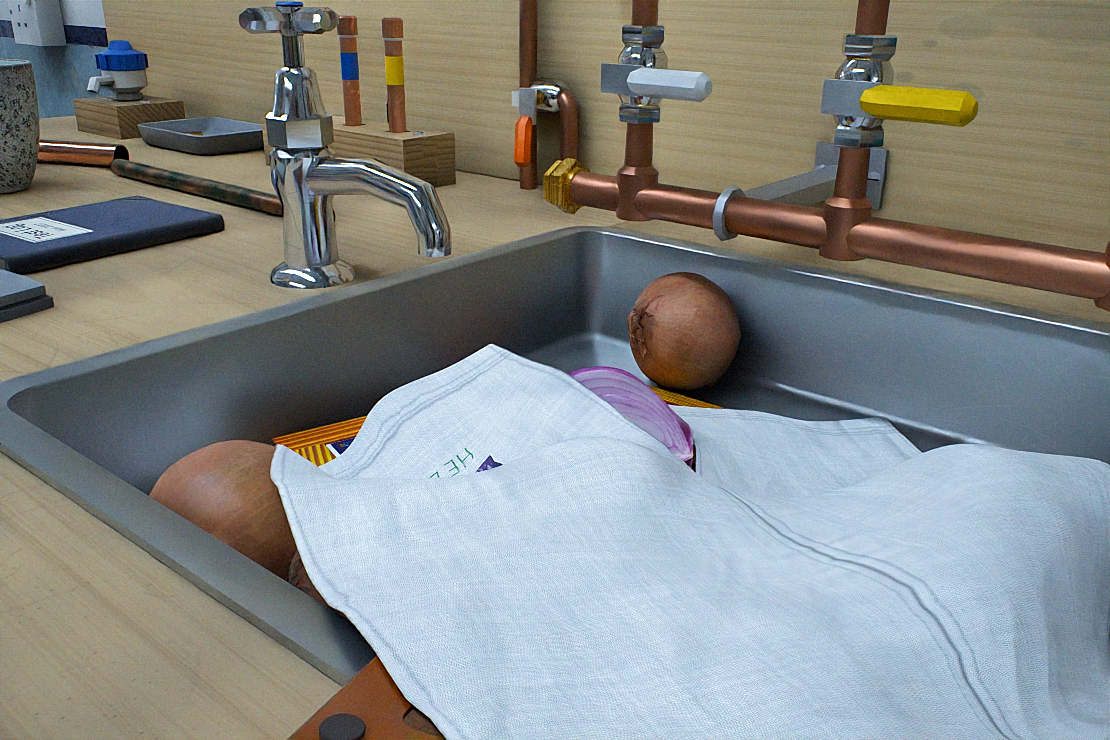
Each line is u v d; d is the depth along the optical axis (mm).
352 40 843
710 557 312
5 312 495
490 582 266
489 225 708
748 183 721
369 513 321
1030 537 328
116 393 435
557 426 424
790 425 548
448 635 236
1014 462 364
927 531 317
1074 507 360
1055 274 438
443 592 258
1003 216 612
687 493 348
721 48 704
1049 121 580
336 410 540
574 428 422
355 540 307
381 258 619
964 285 578
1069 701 292
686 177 754
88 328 487
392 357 564
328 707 208
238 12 1063
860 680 240
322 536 310
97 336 477
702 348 575
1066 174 583
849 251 500
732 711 221
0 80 748
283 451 373
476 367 483
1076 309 537
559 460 347
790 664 240
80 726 228
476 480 342
